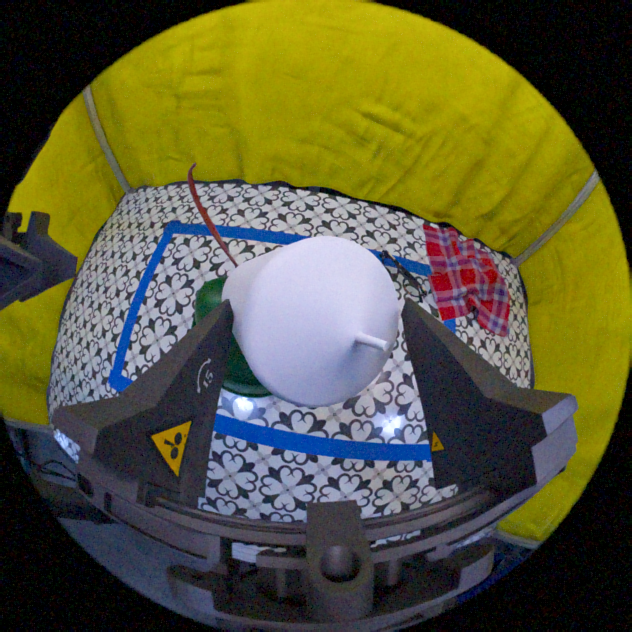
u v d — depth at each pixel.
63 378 0.350
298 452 0.371
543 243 0.405
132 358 0.400
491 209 0.439
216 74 0.244
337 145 0.442
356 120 0.357
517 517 0.216
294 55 0.206
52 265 0.060
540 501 0.175
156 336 0.421
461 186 0.429
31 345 0.259
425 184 0.472
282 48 0.189
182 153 0.472
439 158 0.382
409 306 0.092
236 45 0.161
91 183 0.375
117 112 0.239
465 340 0.460
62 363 0.363
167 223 0.519
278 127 0.411
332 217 0.544
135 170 0.507
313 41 0.168
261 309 0.075
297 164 0.504
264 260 0.089
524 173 0.285
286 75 0.262
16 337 0.184
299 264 0.077
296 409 0.397
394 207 0.872
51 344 0.357
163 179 0.554
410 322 0.091
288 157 0.492
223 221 0.524
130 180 0.533
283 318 0.075
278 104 0.345
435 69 0.167
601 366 0.153
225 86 0.282
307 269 0.077
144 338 0.417
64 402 0.327
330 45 0.178
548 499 0.148
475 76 0.126
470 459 0.050
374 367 0.095
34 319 0.270
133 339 0.413
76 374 0.363
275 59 0.221
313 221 0.535
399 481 0.355
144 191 0.571
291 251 0.078
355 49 0.178
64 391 0.338
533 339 0.457
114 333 0.413
